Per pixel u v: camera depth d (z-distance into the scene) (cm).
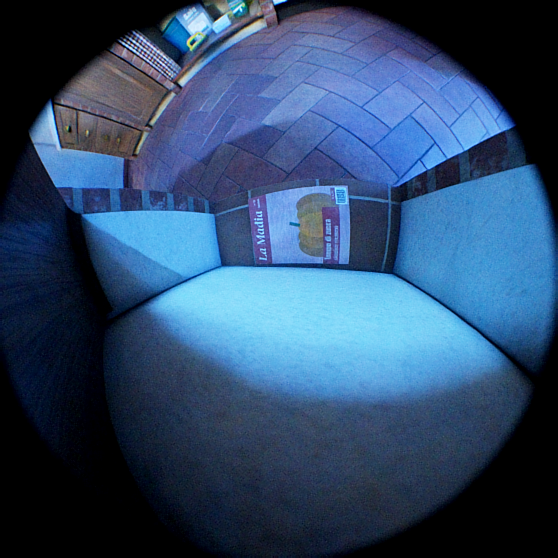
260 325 11.6
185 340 9.0
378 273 23.8
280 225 28.6
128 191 8.8
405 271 17.5
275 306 14.9
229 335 10.3
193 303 16.2
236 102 16.4
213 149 30.6
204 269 33.8
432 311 7.5
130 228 11.6
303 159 25.9
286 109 16.5
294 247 29.8
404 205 14.5
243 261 37.4
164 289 21.1
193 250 28.8
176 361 6.6
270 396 5.0
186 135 28.0
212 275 30.9
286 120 19.3
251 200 28.0
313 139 21.1
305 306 14.4
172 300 17.1
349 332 9.2
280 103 15.2
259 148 27.3
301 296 16.9
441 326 5.1
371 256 23.7
